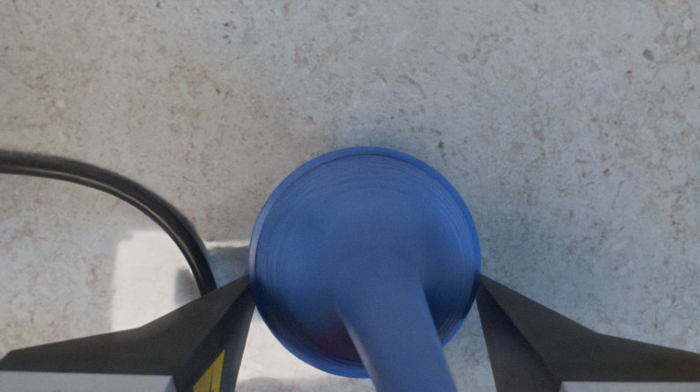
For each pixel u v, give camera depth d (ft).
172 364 0.279
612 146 0.554
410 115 0.540
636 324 0.562
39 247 0.523
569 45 0.548
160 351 0.291
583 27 0.548
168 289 0.532
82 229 0.525
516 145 0.548
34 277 0.524
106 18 0.520
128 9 0.521
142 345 0.299
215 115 0.529
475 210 0.548
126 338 0.310
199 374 0.298
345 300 0.266
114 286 0.529
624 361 0.279
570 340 0.308
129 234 0.528
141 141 0.526
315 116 0.535
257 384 0.541
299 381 0.543
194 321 0.339
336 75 0.535
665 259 0.562
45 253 0.524
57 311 0.526
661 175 0.558
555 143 0.550
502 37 0.543
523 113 0.547
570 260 0.556
